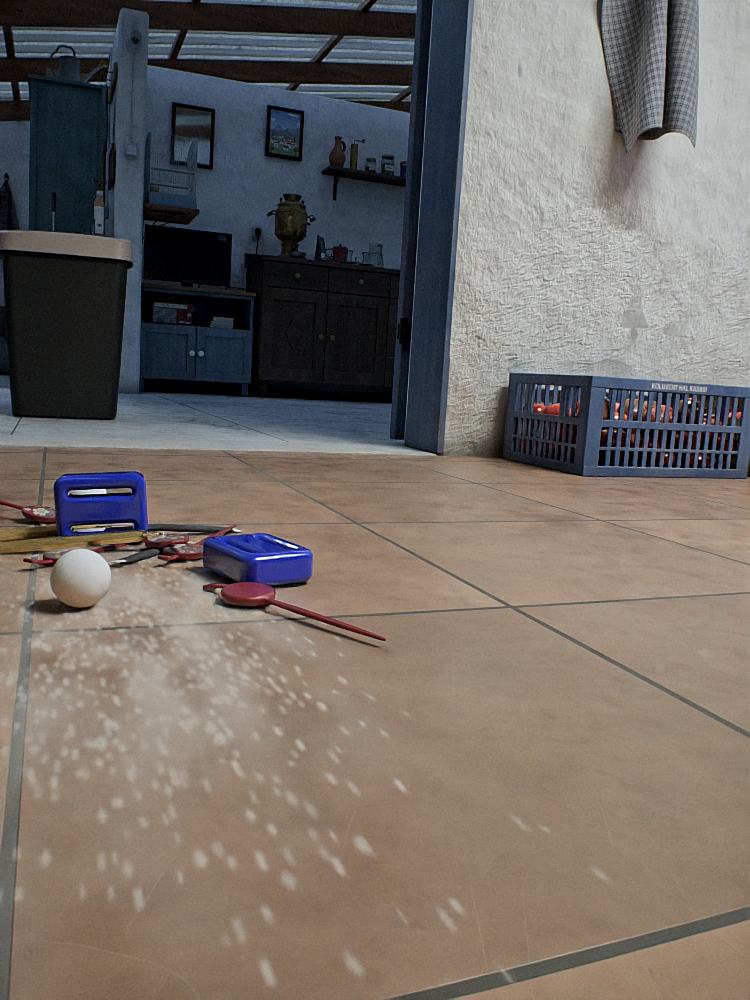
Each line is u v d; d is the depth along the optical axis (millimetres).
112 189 4350
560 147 1751
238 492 1069
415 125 1887
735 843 292
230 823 287
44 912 233
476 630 533
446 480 1335
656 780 338
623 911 250
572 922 243
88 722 361
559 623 560
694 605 629
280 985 211
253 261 4918
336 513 952
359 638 502
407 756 348
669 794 326
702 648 521
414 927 237
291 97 5092
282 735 361
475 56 1646
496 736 373
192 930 230
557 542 855
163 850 268
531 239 1762
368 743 358
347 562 705
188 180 4533
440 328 1747
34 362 2156
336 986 212
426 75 1878
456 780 329
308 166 5205
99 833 275
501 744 365
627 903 254
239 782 317
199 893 247
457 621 550
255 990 209
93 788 305
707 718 407
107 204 4622
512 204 1732
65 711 370
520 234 1750
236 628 507
